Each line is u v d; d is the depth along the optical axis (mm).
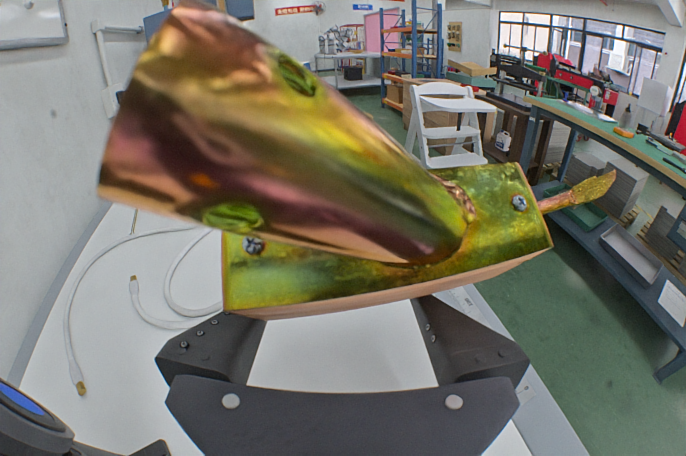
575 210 1351
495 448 119
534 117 1216
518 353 86
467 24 5283
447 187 103
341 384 175
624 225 1366
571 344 846
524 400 142
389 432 57
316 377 180
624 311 884
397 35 4236
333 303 99
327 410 65
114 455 73
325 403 67
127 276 259
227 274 89
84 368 150
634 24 2953
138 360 174
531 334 941
